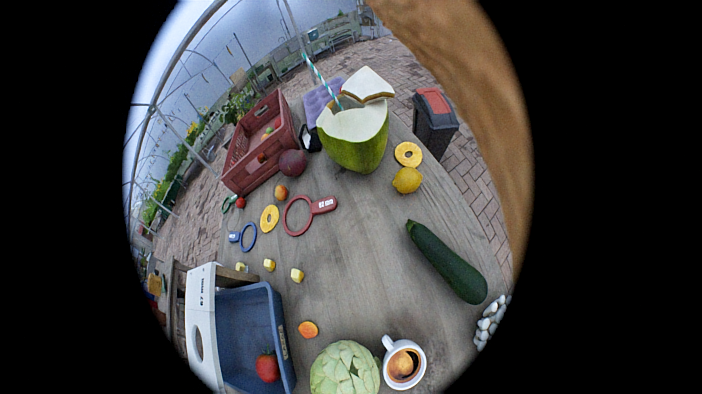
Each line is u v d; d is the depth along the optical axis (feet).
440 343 0.372
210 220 6.344
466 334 0.311
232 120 6.683
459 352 0.275
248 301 0.869
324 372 0.330
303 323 0.684
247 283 0.877
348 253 0.851
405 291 0.615
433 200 0.791
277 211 1.219
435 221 0.725
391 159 1.076
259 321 0.763
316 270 0.863
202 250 5.397
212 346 0.324
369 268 0.759
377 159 0.895
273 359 0.512
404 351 0.374
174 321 1.154
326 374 0.321
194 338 0.362
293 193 1.278
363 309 0.651
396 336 0.506
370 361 0.370
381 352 0.486
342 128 0.781
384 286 0.675
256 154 1.257
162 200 11.121
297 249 0.987
